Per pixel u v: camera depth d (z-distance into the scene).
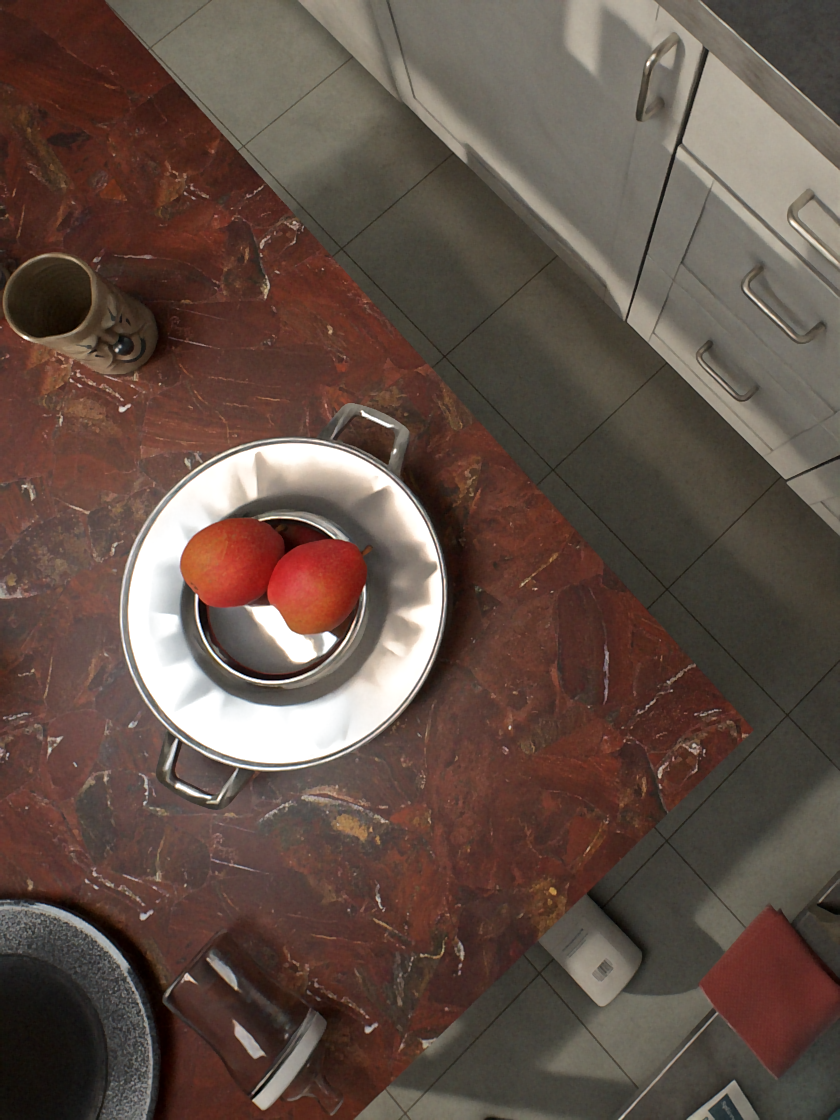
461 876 0.697
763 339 1.034
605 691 0.725
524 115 1.108
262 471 0.701
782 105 0.627
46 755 0.715
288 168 1.574
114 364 0.746
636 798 0.709
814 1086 1.097
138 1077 0.651
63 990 0.673
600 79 0.875
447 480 0.759
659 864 1.351
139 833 0.703
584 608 0.738
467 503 0.755
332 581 0.611
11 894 0.695
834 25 0.610
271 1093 0.606
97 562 0.745
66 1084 0.660
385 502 0.696
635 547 1.444
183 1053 0.673
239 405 0.771
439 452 0.763
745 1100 1.085
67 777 0.712
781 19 0.611
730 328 1.079
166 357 0.780
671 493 1.461
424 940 0.688
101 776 0.712
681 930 1.333
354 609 0.668
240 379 0.776
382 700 0.667
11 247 0.800
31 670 0.728
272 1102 0.606
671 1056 1.114
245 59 1.615
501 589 0.741
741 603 1.427
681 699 0.724
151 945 0.688
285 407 0.771
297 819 0.706
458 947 0.688
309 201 1.561
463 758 0.715
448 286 1.531
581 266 1.375
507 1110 1.286
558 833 0.704
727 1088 1.087
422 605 0.681
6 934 0.671
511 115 1.144
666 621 1.421
